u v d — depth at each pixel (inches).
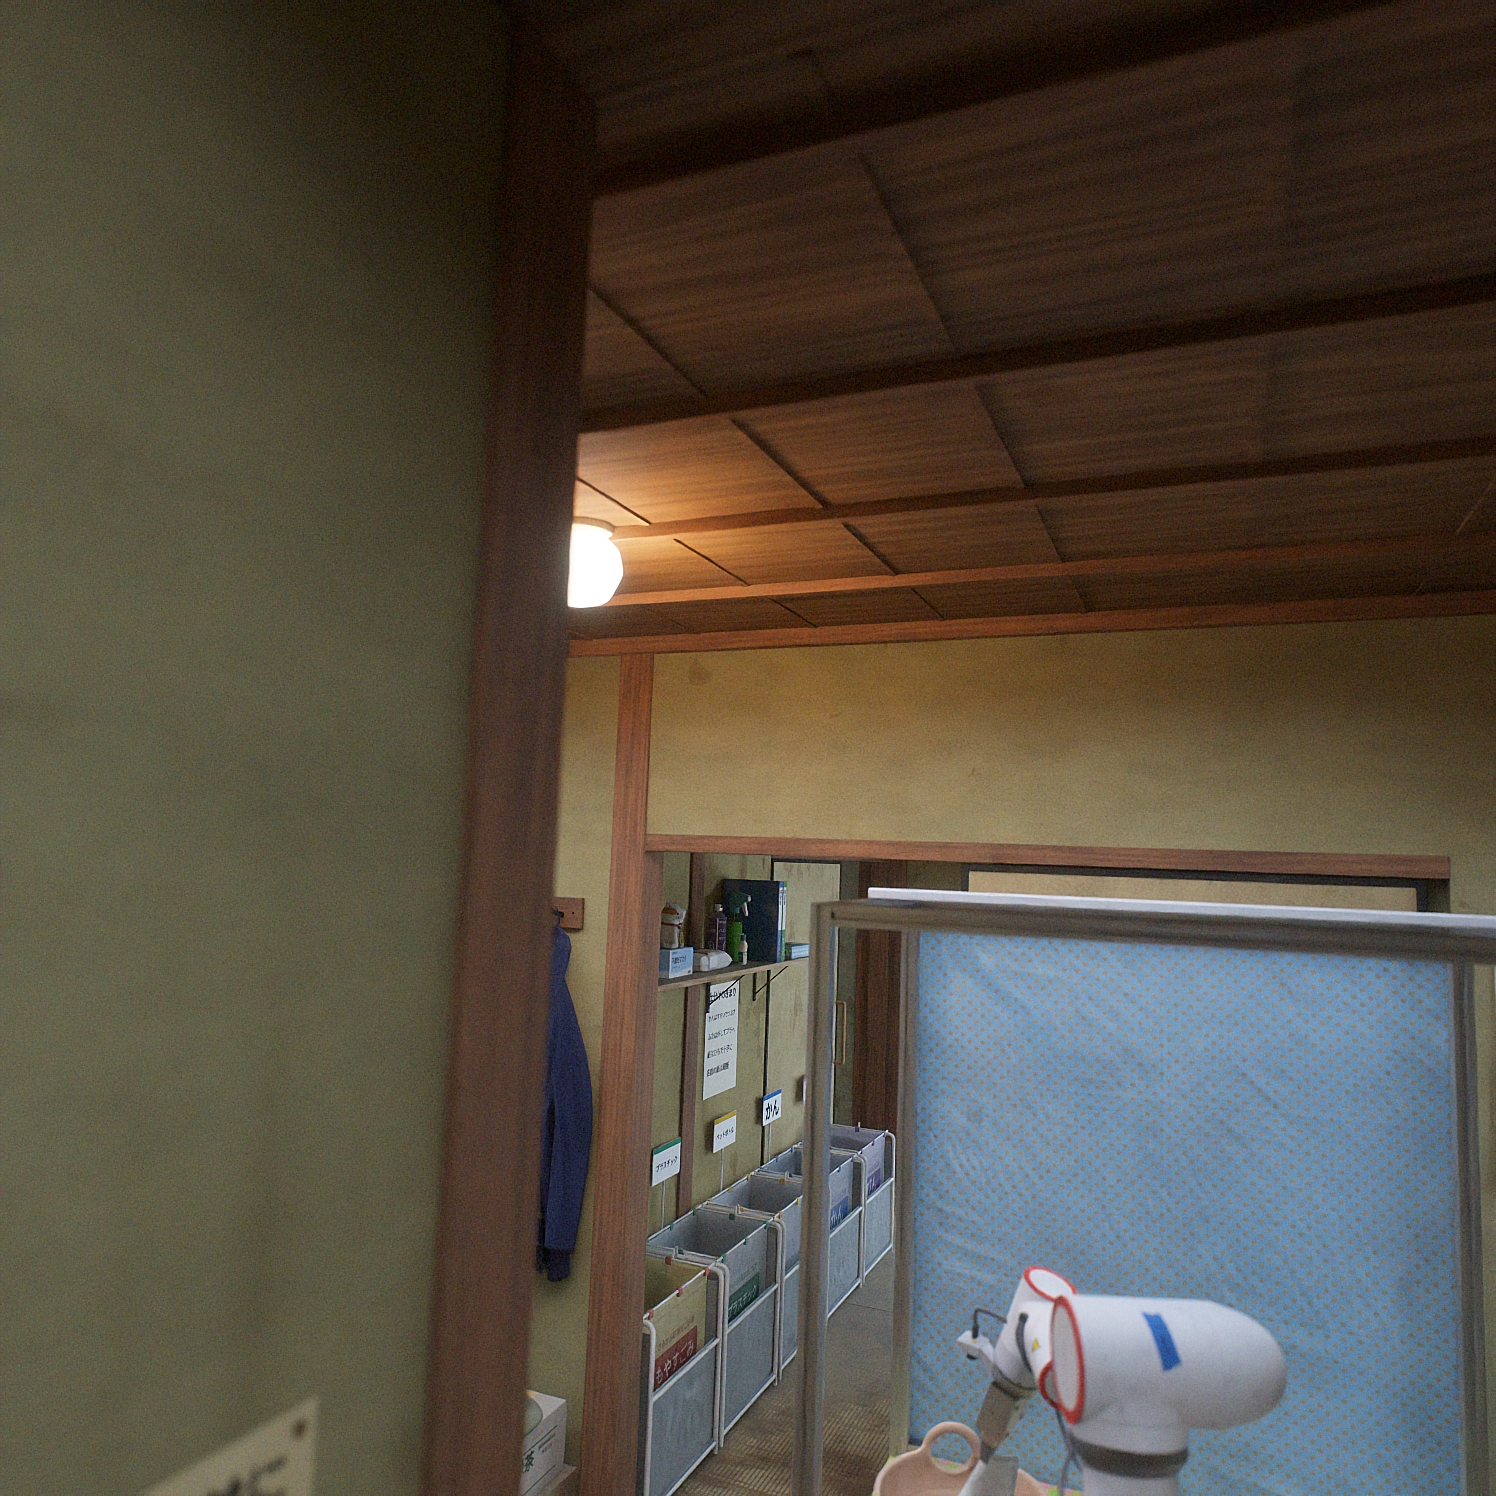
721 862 166.41
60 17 18.69
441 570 27.79
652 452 63.01
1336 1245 67.90
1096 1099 73.75
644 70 32.37
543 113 31.30
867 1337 163.02
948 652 103.59
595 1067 114.07
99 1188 19.23
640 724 115.75
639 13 30.19
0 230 17.75
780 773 109.20
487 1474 28.57
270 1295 22.67
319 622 24.01
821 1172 56.12
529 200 30.64
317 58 24.05
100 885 19.28
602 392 55.07
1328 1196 68.34
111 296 19.53
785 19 30.21
